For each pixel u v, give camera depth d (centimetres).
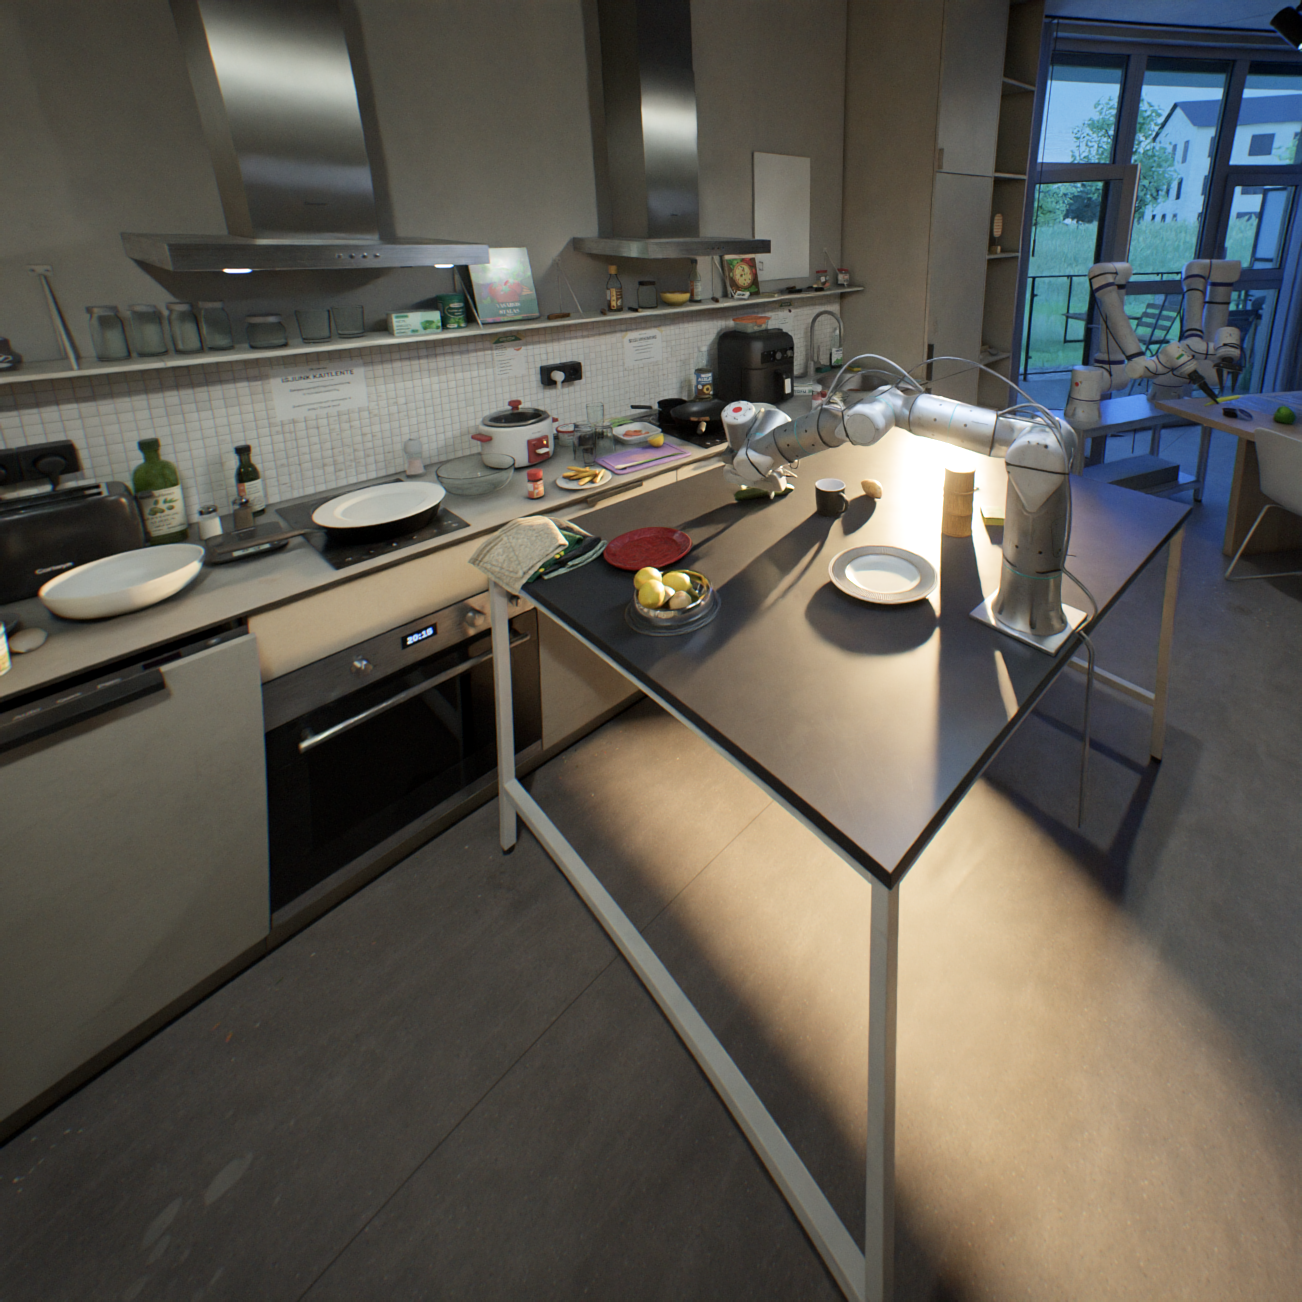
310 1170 145.5
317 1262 136.0
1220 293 399.0
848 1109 148.3
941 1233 135.3
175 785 148.6
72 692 136.4
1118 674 271.4
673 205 263.1
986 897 186.4
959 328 378.9
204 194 186.0
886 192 356.4
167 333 185.2
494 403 246.5
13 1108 150.1
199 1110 155.3
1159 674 224.9
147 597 152.0
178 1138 152.1
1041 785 219.8
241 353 182.5
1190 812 214.6
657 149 254.0
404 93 213.7
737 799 211.9
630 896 185.4
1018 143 411.6
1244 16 465.0
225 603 156.4
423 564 179.8
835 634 144.3
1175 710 254.6
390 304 218.5
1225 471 487.7
